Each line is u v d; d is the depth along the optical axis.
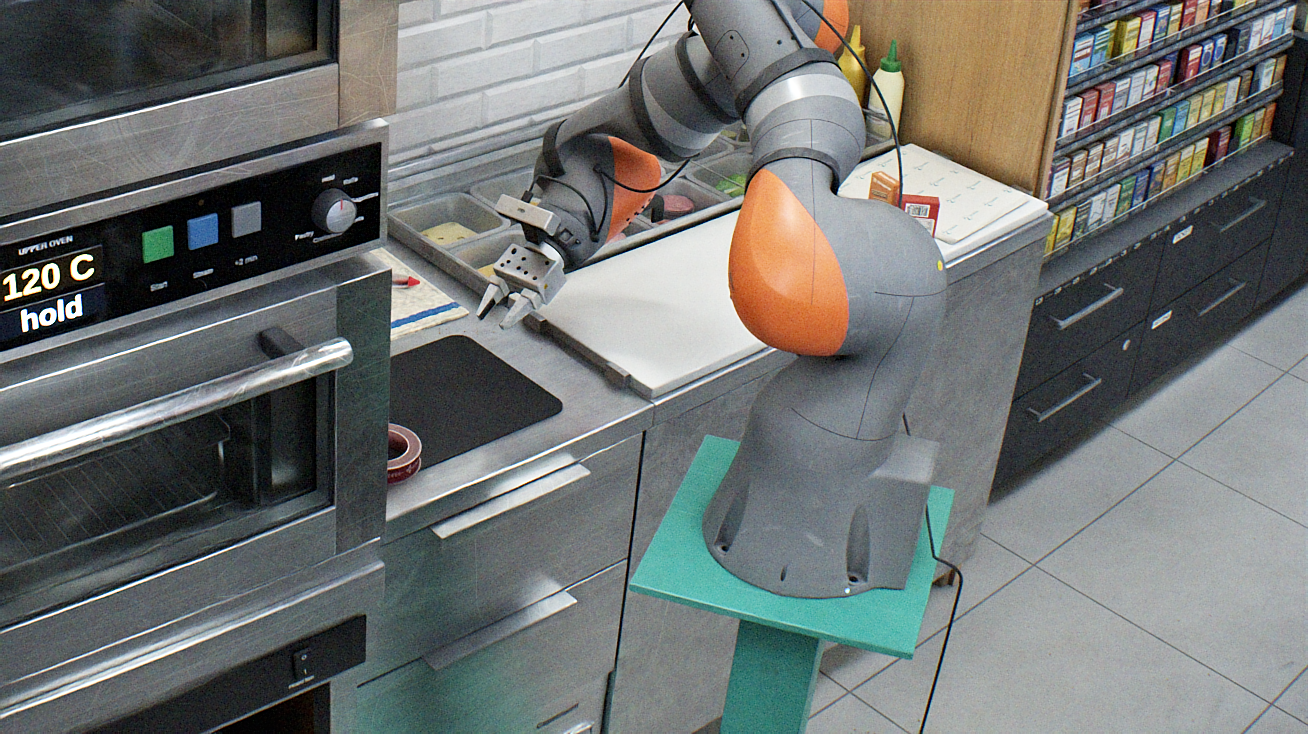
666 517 1.905
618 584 2.302
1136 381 3.597
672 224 2.633
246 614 1.707
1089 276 3.250
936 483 2.812
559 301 2.431
